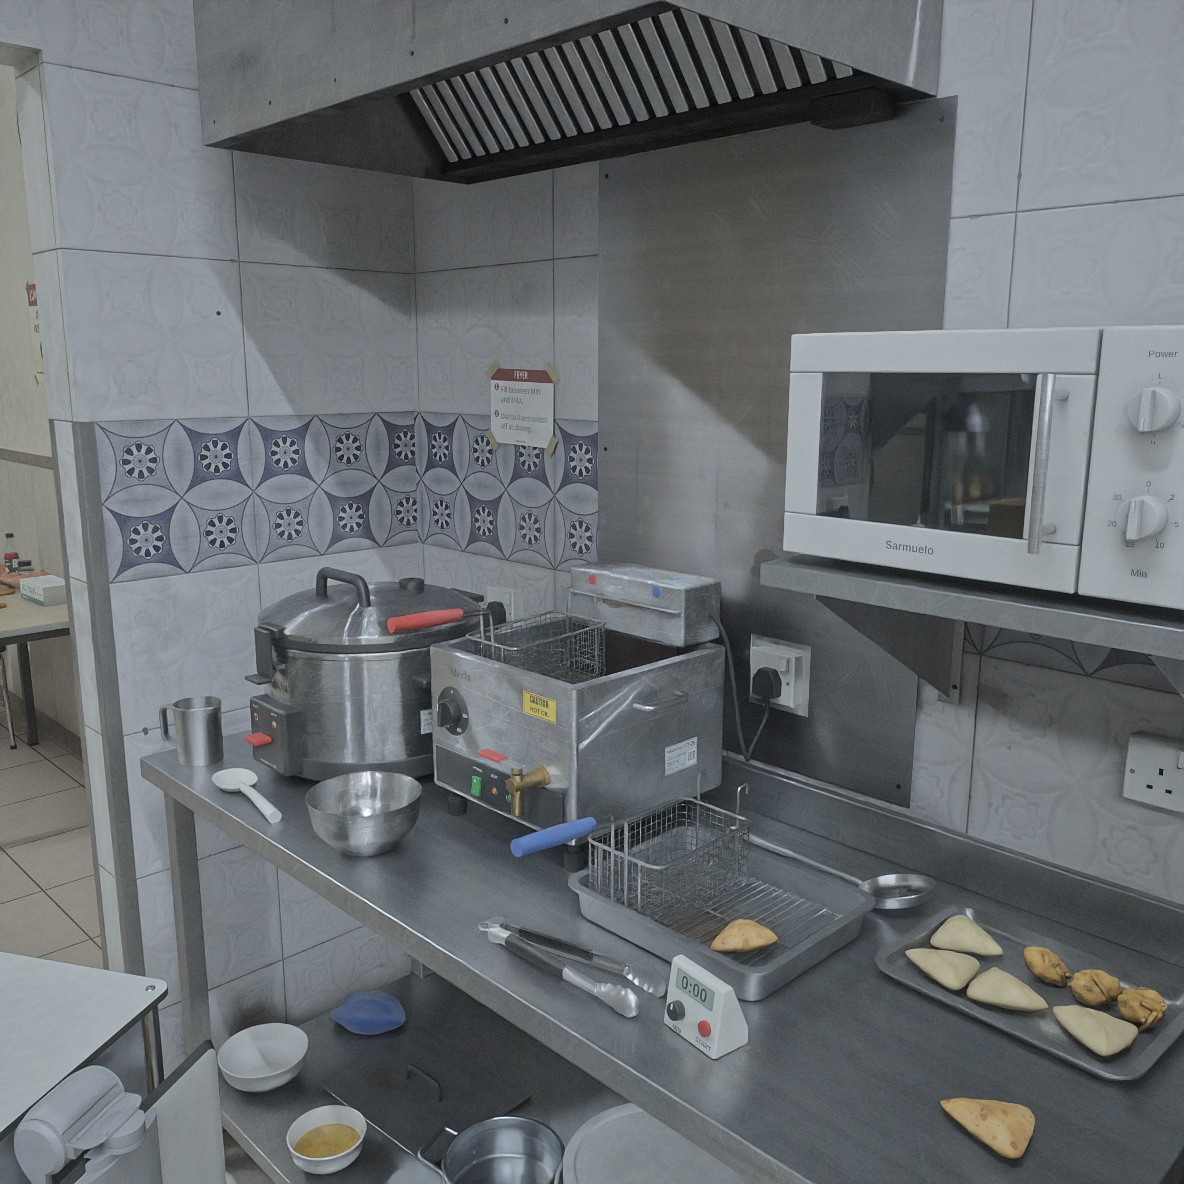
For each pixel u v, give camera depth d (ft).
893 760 5.417
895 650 4.711
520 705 5.135
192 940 6.832
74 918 10.417
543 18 3.911
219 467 6.984
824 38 4.149
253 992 7.754
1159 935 4.371
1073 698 4.742
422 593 6.496
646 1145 5.316
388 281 7.655
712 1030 3.745
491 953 4.421
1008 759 5.002
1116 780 4.659
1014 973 4.272
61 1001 4.110
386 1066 7.146
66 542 6.771
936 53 4.714
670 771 5.423
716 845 4.990
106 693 6.685
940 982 4.115
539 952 4.280
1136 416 3.163
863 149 5.058
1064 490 3.414
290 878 7.828
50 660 14.950
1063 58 4.395
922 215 4.896
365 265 7.508
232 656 7.247
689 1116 3.515
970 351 3.570
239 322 6.932
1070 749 4.785
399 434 7.912
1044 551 3.488
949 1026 3.939
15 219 13.444
